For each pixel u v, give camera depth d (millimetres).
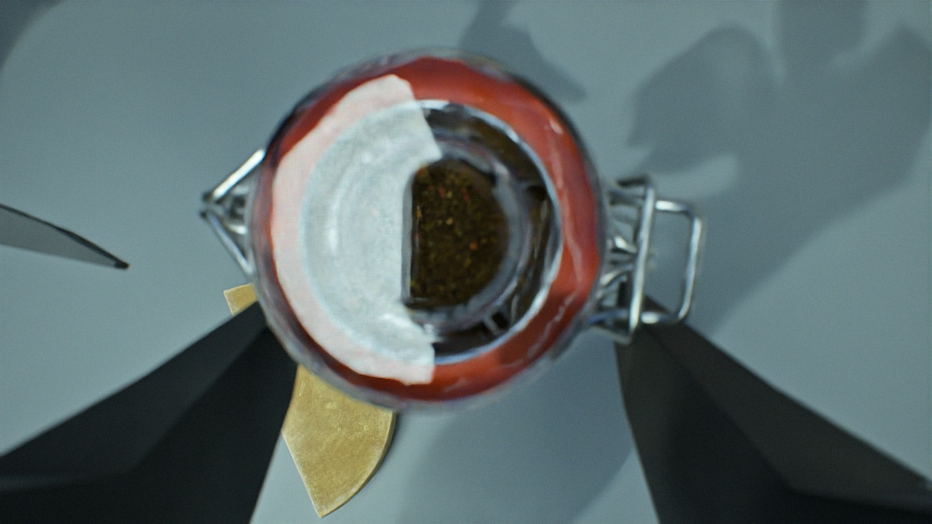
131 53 458
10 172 441
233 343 100
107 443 78
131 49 458
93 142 446
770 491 76
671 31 470
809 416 85
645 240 97
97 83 453
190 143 447
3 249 432
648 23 470
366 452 389
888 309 438
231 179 101
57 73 454
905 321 437
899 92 466
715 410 87
